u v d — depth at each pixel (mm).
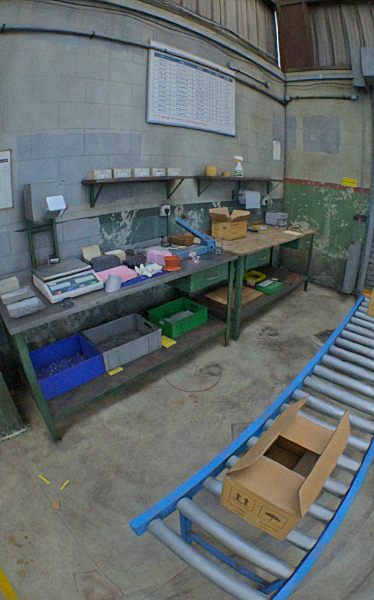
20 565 628
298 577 381
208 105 2459
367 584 521
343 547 774
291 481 539
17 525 842
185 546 509
